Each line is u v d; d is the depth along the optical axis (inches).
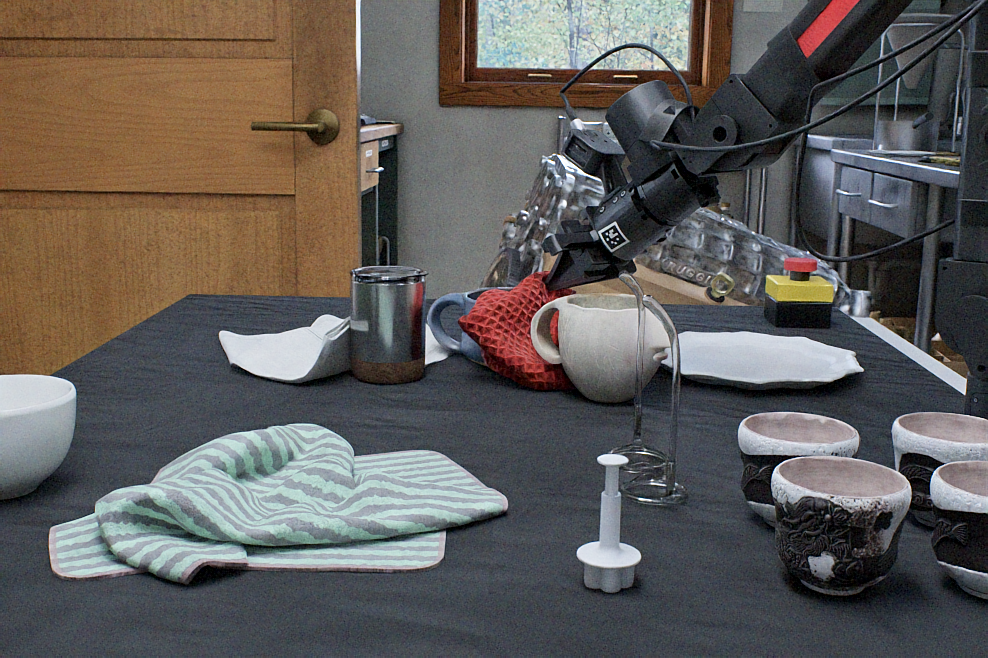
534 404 39.08
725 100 35.62
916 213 105.39
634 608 23.48
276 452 30.90
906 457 27.81
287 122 76.39
